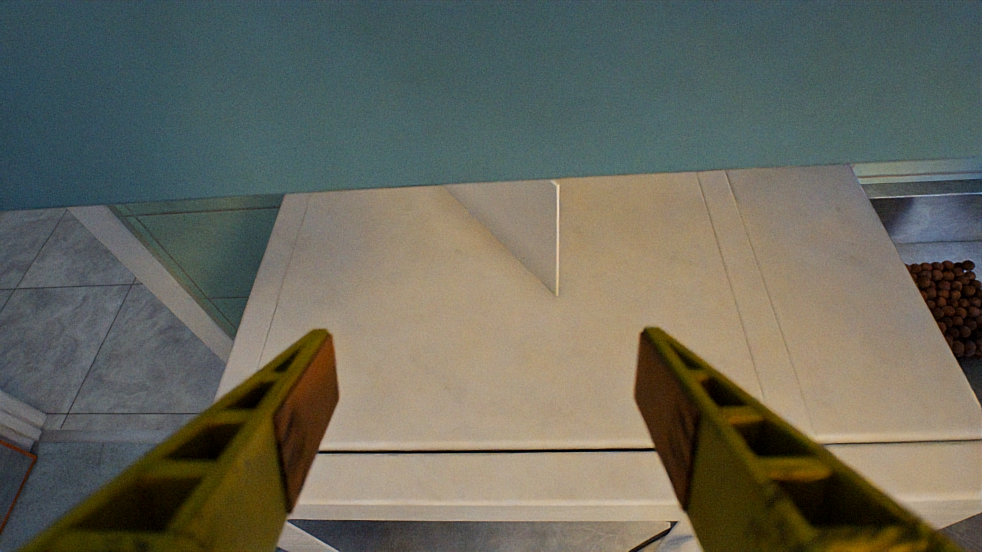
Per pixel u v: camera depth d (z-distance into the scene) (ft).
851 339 1.071
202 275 2.692
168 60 0.439
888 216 2.113
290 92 0.462
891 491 0.902
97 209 2.258
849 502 0.249
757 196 1.324
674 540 1.179
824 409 0.993
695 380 0.343
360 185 0.548
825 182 1.330
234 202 2.262
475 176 0.535
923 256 2.195
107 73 0.449
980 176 2.034
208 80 0.454
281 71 0.445
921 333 1.063
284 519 0.329
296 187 0.553
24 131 0.501
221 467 0.260
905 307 1.101
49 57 0.438
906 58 0.420
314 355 0.389
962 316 1.901
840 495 0.254
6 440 5.040
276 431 0.315
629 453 0.989
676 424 0.344
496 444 1.020
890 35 0.405
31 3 0.401
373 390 1.110
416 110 0.474
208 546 0.238
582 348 1.121
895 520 0.226
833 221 1.254
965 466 0.912
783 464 0.262
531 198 1.041
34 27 0.417
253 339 1.216
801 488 0.260
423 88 0.456
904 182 2.066
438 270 1.283
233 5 0.401
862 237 1.218
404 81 0.451
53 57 0.438
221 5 0.401
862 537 0.215
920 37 0.405
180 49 0.431
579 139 0.495
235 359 1.188
